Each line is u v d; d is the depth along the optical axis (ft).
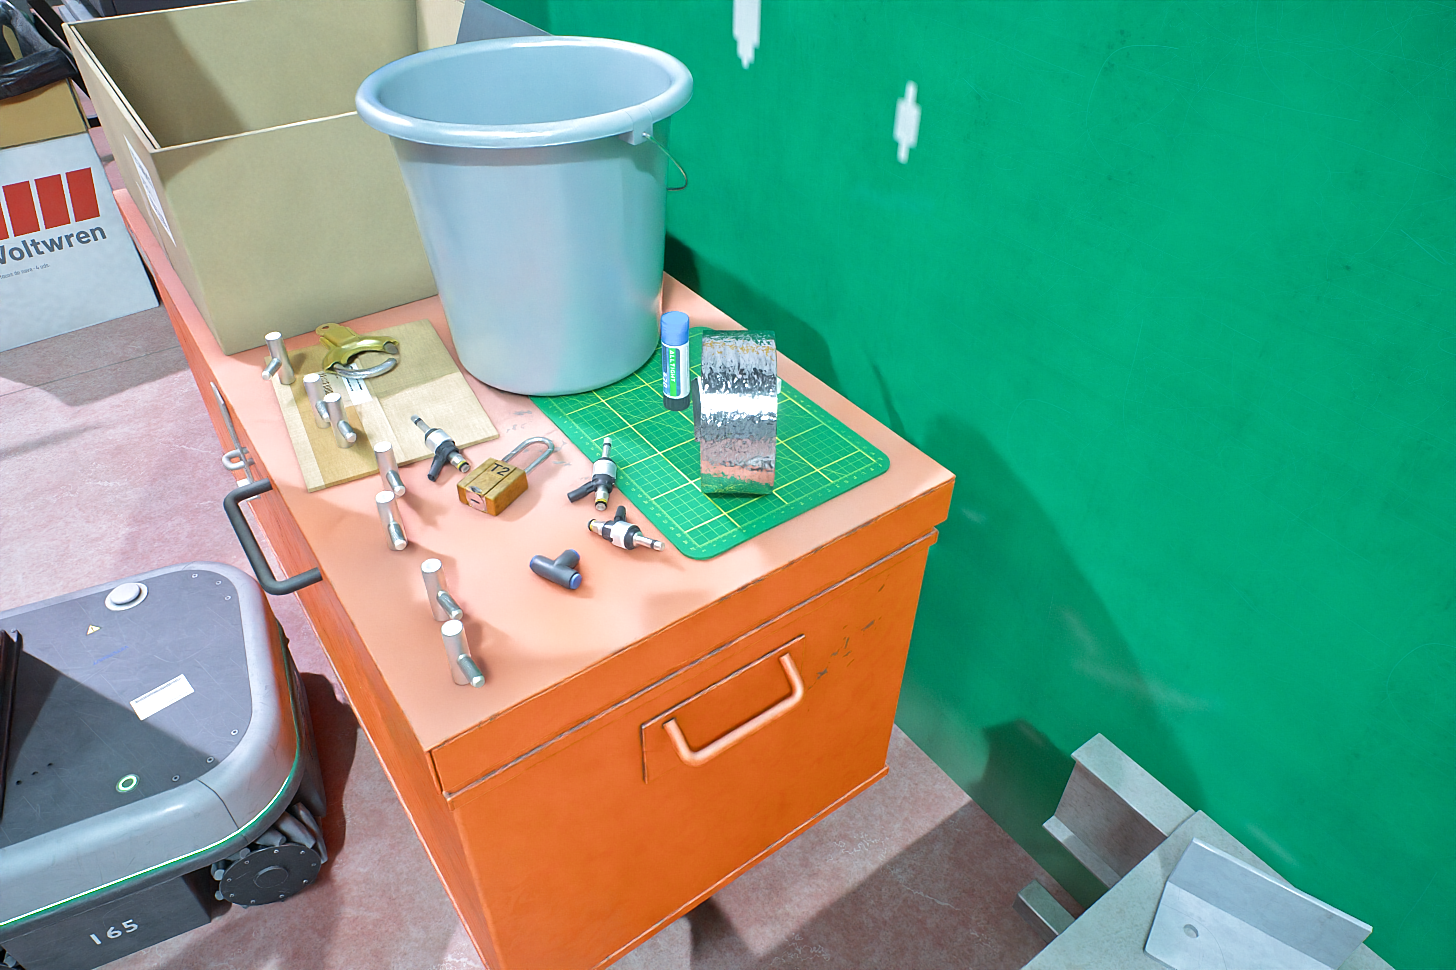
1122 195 2.516
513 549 2.501
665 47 3.974
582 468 2.766
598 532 2.519
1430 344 2.051
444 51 2.955
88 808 3.188
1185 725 3.007
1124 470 2.838
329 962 3.595
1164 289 2.516
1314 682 2.578
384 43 4.572
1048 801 3.720
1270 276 2.277
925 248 3.173
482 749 2.135
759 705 2.810
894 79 3.014
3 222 6.508
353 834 4.000
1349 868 2.703
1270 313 2.309
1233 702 2.822
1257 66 2.131
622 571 2.442
